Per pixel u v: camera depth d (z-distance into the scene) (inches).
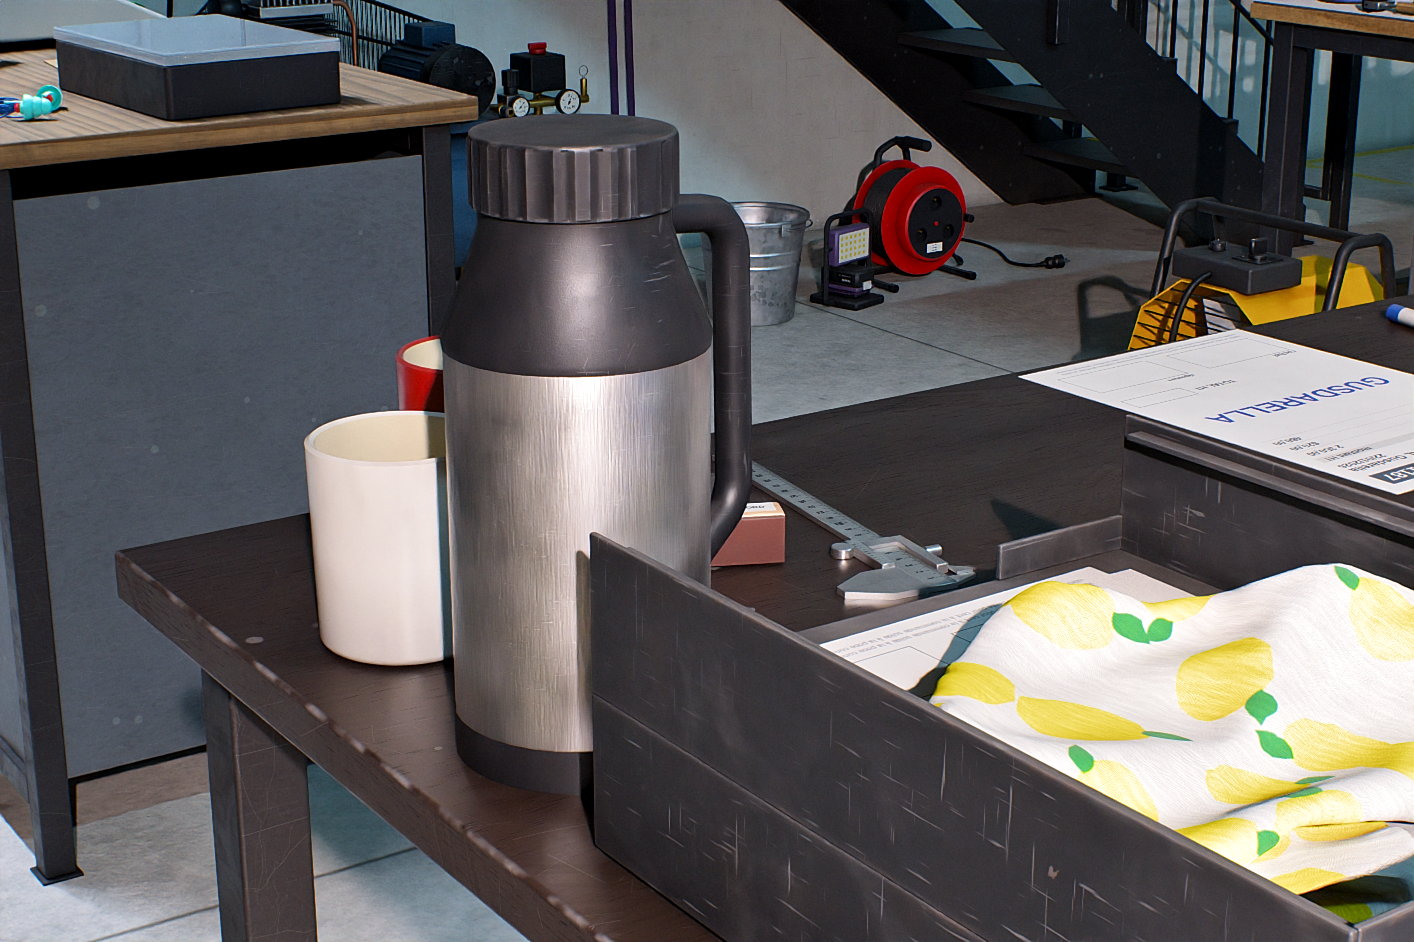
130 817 116.35
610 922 30.75
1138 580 35.68
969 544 45.28
